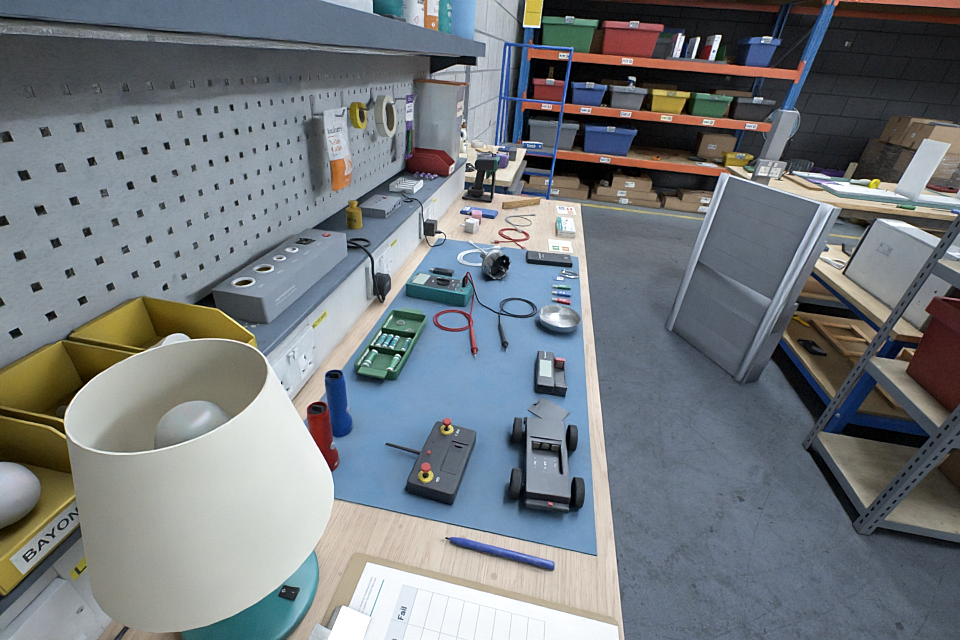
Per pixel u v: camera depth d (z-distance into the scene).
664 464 1.831
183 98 0.625
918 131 4.565
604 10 5.335
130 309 0.580
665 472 1.795
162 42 0.579
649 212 5.088
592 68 5.665
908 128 4.730
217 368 0.405
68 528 0.377
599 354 2.498
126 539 0.291
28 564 0.349
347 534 0.546
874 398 2.037
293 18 0.504
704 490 1.731
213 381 0.415
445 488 0.585
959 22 4.654
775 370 2.488
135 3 0.320
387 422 0.713
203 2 0.378
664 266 3.703
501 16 3.560
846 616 1.357
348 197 1.199
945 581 1.479
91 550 0.308
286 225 0.927
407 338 0.904
